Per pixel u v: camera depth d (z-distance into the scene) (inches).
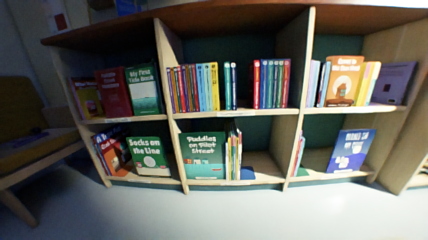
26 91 29.33
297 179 25.19
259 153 35.60
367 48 23.79
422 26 15.12
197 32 23.86
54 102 36.44
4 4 25.55
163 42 18.32
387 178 22.84
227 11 16.38
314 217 20.35
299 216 20.99
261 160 32.47
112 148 29.82
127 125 36.63
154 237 19.45
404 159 20.04
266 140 35.51
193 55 28.82
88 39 19.30
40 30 28.35
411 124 18.98
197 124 35.07
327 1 13.66
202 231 20.36
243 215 22.68
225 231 20.13
